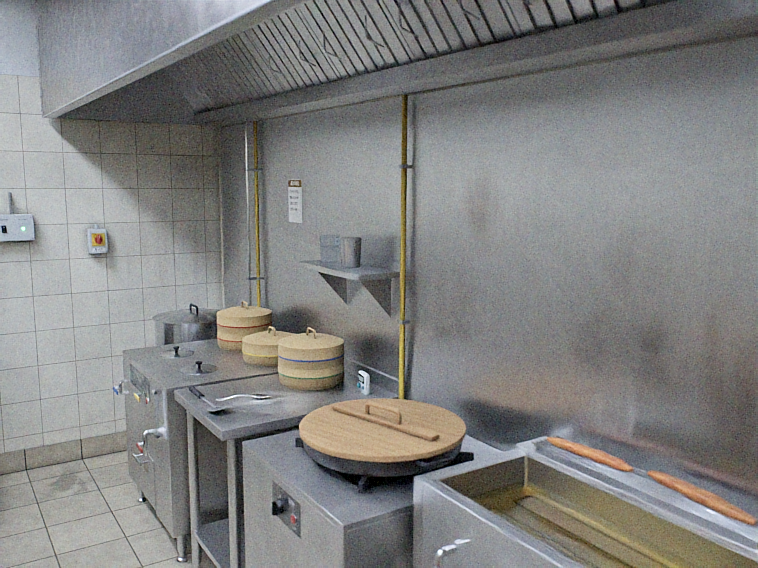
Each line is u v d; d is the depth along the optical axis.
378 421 2.267
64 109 3.316
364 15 2.345
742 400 1.618
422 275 2.639
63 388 4.054
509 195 2.212
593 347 1.975
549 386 2.130
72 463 4.087
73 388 4.084
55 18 3.187
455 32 2.101
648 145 1.775
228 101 3.736
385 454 2.026
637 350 1.851
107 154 4.019
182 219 4.304
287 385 2.892
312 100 2.926
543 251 2.108
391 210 2.781
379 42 2.407
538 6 1.810
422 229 2.616
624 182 1.844
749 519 1.540
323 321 3.345
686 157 1.689
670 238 1.743
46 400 4.012
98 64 2.516
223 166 4.303
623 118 1.832
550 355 2.116
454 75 2.180
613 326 1.911
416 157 2.613
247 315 3.493
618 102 1.841
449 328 2.525
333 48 2.658
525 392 2.220
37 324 3.934
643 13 1.575
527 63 1.951
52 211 3.901
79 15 2.731
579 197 1.975
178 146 4.233
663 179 1.746
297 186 3.462
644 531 1.705
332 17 2.498
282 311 3.734
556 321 2.085
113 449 4.244
